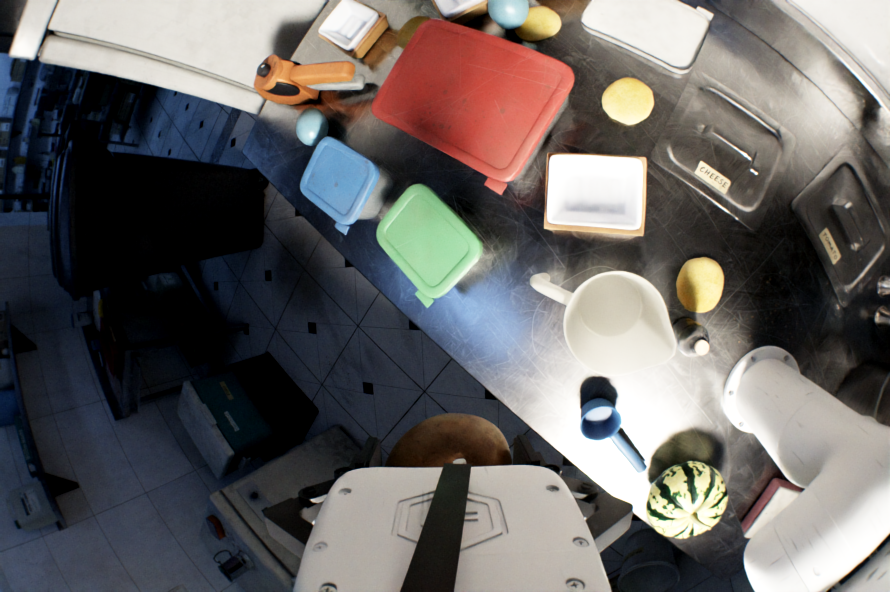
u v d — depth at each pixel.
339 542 0.091
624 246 0.426
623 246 0.427
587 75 0.417
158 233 1.252
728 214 0.367
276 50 0.666
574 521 0.102
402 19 0.514
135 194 1.099
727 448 0.382
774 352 0.343
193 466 1.546
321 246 1.734
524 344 0.489
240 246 1.753
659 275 0.412
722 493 0.326
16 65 1.382
